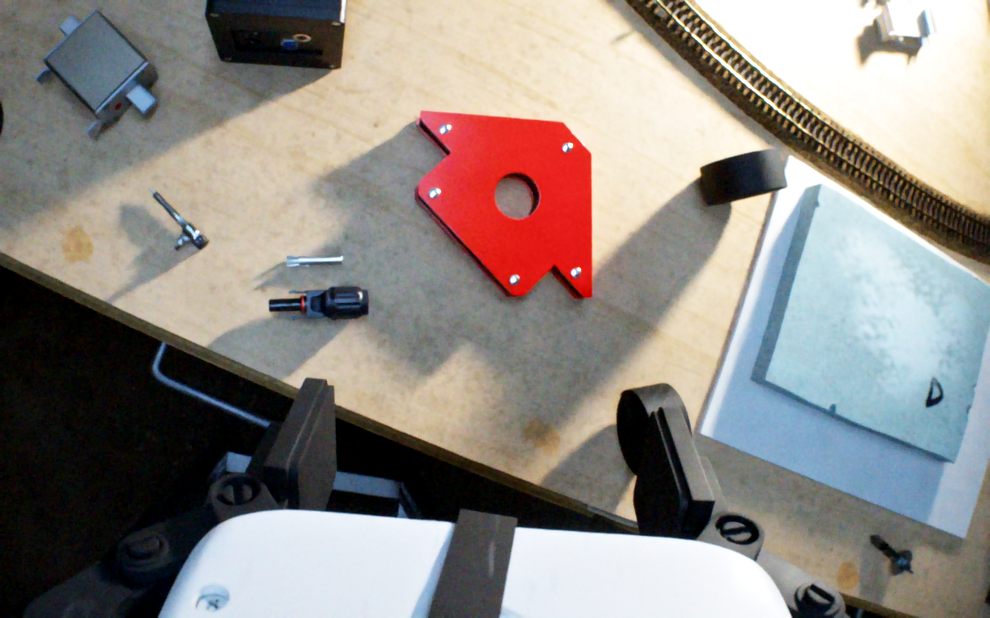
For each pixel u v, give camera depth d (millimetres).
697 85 499
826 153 519
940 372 518
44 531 1299
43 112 395
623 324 478
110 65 379
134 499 1348
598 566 110
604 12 484
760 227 507
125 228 406
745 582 110
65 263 396
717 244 498
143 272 408
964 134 565
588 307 473
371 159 443
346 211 438
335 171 437
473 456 451
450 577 103
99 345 1344
